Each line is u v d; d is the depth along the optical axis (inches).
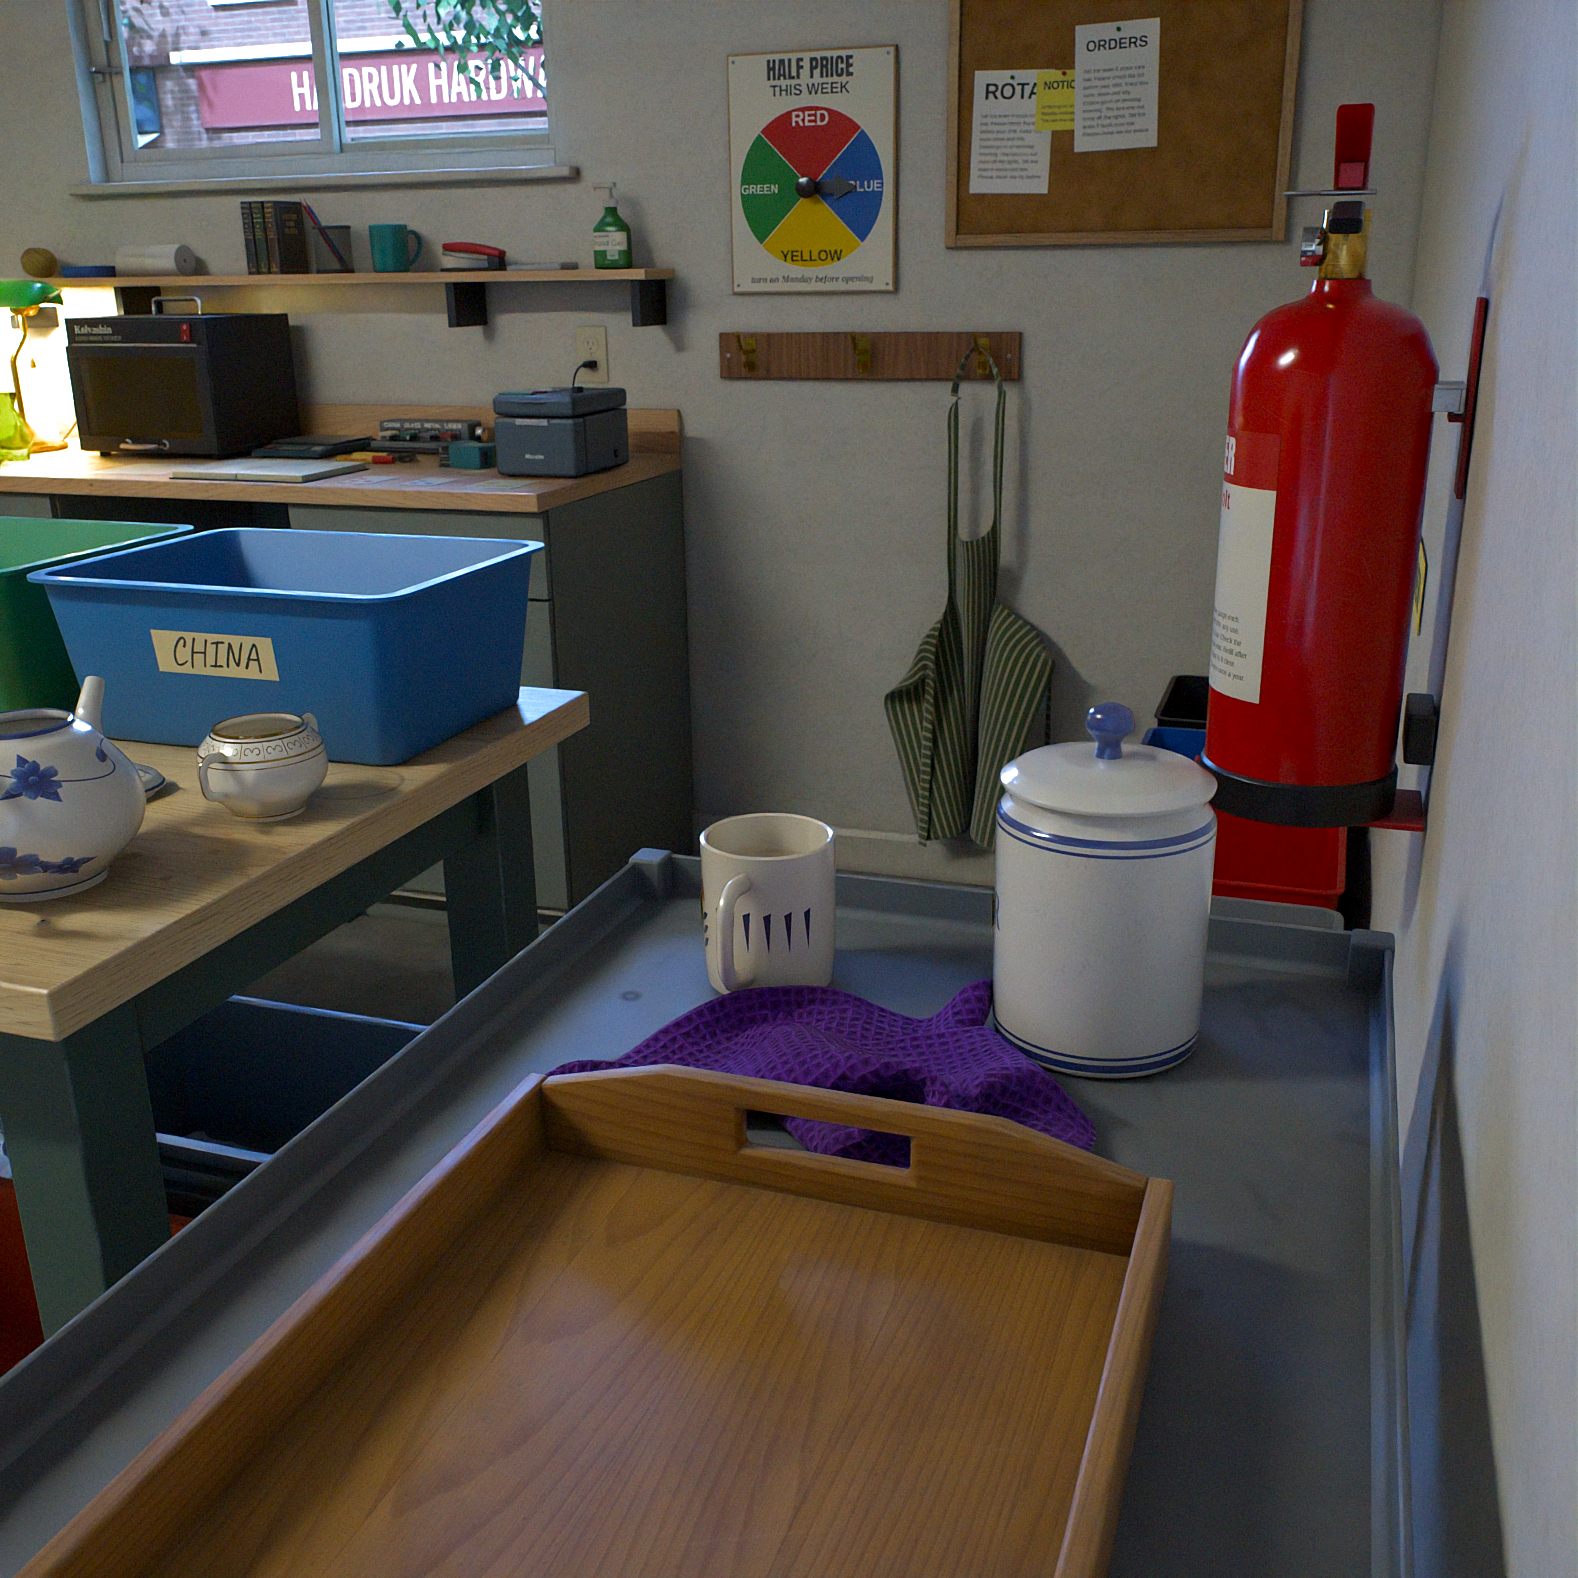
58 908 42.91
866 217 118.62
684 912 41.99
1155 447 117.26
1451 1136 32.05
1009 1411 23.02
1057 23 110.16
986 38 111.99
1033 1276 26.09
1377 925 72.02
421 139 133.19
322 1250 27.68
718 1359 24.22
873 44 115.22
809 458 126.47
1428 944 42.42
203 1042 73.77
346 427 139.08
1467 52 67.17
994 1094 30.17
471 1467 22.11
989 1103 30.24
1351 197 107.89
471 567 56.51
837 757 133.72
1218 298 112.67
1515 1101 23.64
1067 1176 26.46
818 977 36.72
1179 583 119.72
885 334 120.69
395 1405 23.34
